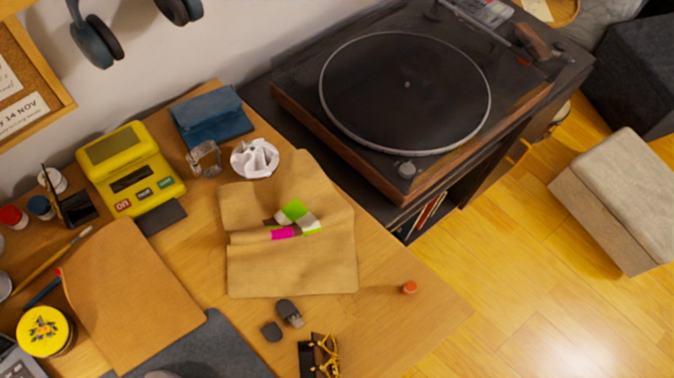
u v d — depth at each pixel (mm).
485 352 1351
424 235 1517
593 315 1408
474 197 1416
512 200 1585
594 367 1331
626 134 1422
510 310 1412
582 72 1038
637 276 1471
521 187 1610
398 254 719
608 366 1332
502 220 1550
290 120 917
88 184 752
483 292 1436
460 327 1384
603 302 1428
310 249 716
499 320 1397
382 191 827
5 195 743
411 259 716
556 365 1334
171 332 644
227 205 729
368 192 853
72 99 677
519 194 1597
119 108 788
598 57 1651
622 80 1583
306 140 897
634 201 1308
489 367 1330
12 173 719
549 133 1593
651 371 1323
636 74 1513
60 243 703
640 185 1334
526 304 1422
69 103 678
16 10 289
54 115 674
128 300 664
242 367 631
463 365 1332
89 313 649
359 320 671
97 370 619
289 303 668
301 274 696
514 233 1530
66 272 611
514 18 1078
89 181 754
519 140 1100
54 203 693
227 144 796
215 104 751
